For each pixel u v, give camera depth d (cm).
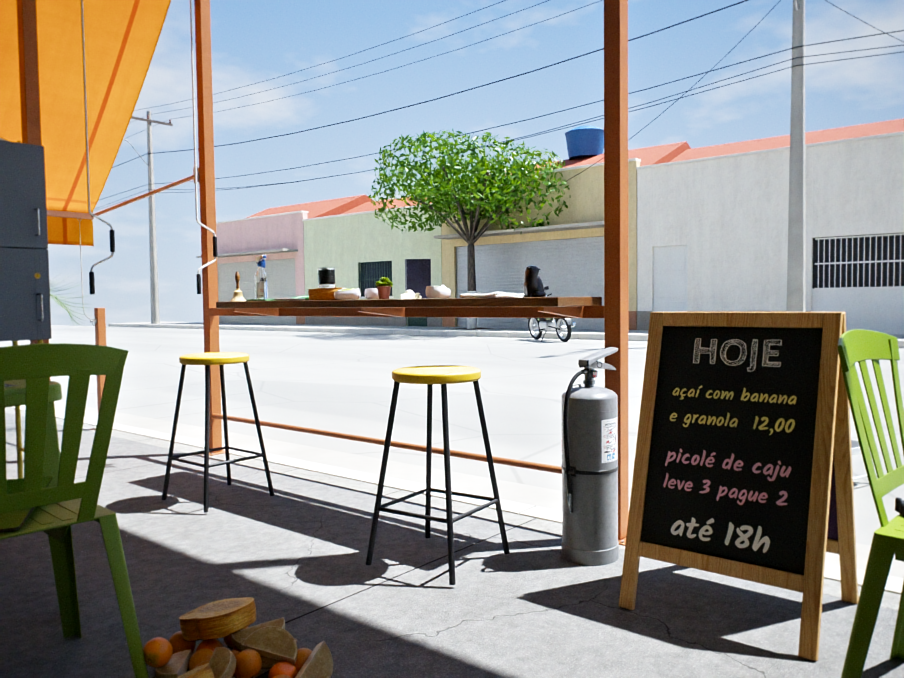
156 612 229.1
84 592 245.7
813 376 207.2
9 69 447.9
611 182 285.8
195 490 378.0
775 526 205.6
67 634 212.8
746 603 230.5
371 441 376.3
